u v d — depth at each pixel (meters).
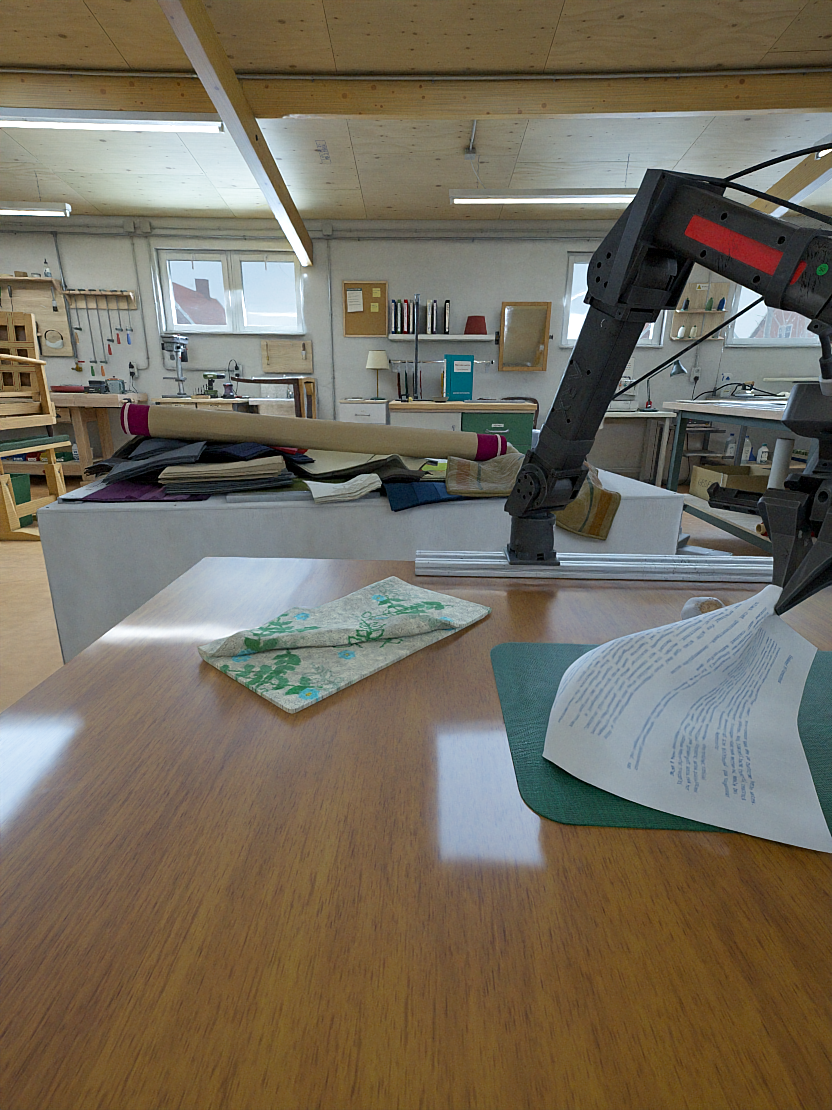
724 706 0.449
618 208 5.102
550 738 0.413
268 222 5.377
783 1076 0.232
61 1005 0.254
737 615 0.415
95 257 5.497
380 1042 0.240
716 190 0.563
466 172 4.519
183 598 0.714
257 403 5.411
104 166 4.544
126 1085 0.226
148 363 5.751
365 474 1.600
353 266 5.469
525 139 4.088
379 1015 0.249
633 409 5.417
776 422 2.889
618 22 3.078
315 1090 0.224
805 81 3.434
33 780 0.392
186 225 5.400
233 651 0.550
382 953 0.275
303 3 2.973
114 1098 0.223
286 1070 0.230
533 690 0.505
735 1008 0.255
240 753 0.419
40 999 0.257
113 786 0.386
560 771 0.401
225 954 0.275
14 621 2.522
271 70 3.446
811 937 0.288
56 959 0.274
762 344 5.674
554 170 4.487
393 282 5.502
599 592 0.746
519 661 0.557
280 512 1.472
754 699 0.458
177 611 0.674
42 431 5.988
